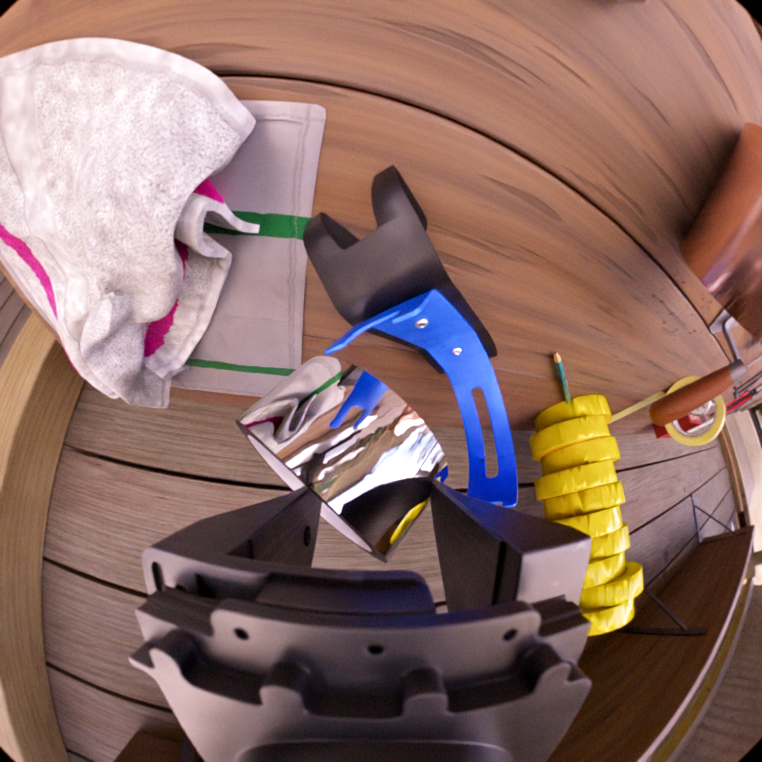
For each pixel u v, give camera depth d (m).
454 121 0.086
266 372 0.244
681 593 0.286
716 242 0.063
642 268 0.130
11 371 0.153
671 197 0.081
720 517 0.611
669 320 0.171
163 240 0.072
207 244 0.099
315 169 0.097
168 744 0.084
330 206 0.114
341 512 0.092
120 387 0.154
